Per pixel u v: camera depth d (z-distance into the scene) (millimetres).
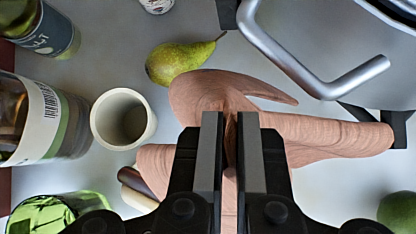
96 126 444
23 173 530
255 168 97
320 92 196
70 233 81
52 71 541
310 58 292
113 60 533
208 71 274
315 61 291
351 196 484
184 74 299
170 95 304
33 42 445
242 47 516
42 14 428
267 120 133
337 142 145
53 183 525
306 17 236
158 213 85
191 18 528
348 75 198
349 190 485
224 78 243
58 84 538
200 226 82
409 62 204
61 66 540
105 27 539
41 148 395
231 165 116
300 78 198
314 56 282
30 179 529
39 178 527
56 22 460
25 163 393
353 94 317
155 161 170
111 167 519
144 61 529
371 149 150
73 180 522
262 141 113
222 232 217
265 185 93
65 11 547
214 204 94
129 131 520
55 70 540
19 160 372
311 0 212
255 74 511
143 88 525
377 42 199
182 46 482
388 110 368
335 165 489
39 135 382
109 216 85
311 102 500
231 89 176
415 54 191
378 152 153
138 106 522
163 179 172
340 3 189
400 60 207
